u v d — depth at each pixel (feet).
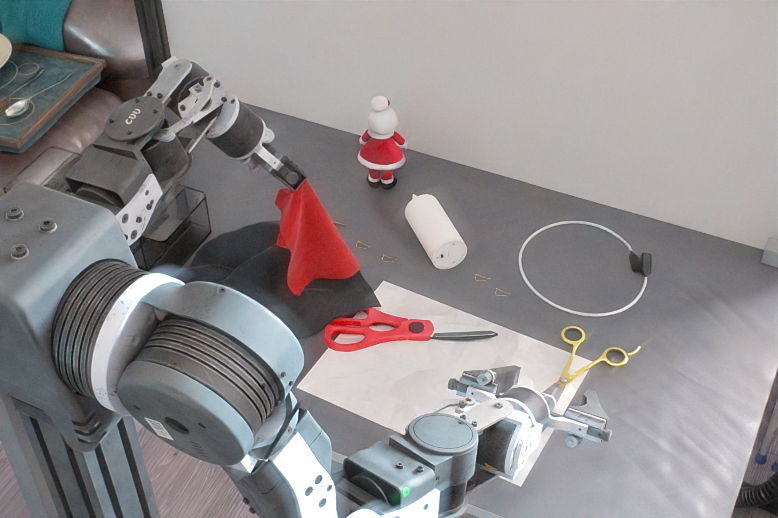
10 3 7.444
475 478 3.517
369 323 4.636
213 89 3.858
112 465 3.088
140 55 7.532
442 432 3.300
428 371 4.475
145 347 2.496
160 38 5.760
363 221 5.145
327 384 4.434
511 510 3.994
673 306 4.718
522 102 5.039
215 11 5.521
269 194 5.297
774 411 6.708
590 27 4.638
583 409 3.835
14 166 6.856
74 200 2.674
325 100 5.572
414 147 5.507
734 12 4.314
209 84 3.780
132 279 2.580
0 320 2.495
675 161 4.874
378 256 4.972
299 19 5.312
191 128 3.969
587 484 4.070
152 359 2.422
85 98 7.391
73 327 2.512
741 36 4.364
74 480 3.071
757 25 4.306
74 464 3.046
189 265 4.949
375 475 3.127
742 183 4.792
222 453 2.492
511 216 5.154
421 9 4.961
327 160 5.479
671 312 4.692
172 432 2.538
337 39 5.286
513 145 5.220
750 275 4.846
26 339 2.495
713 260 4.918
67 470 3.050
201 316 2.448
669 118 4.748
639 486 4.060
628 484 4.067
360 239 5.056
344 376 4.463
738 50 4.407
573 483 4.074
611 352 4.535
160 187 3.747
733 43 4.398
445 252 4.835
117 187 3.538
